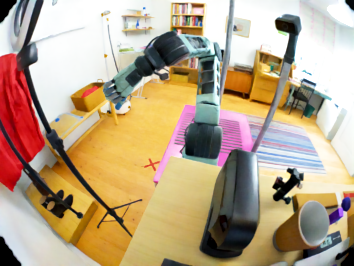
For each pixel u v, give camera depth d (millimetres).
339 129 1518
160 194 314
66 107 1383
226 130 933
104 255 682
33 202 721
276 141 1786
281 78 458
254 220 164
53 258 254
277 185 273
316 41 1646
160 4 2305
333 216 150
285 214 255
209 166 385
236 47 2524
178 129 920
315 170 1325
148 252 204
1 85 239
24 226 266
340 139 1487
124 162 1436
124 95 348
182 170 372
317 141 1810
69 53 1177
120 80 323
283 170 1383
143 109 2284
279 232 197
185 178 353
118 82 322
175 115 2176
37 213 655
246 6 1895
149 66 332
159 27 2671
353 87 1162
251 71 2393
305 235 167
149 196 1160
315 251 127
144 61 321
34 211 638
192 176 358
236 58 2670
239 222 165
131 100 2528
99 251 697
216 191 286
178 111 2270
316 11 1188
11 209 252
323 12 1074
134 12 1983
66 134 1081
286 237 164
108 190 1156
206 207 291
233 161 266
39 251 202
